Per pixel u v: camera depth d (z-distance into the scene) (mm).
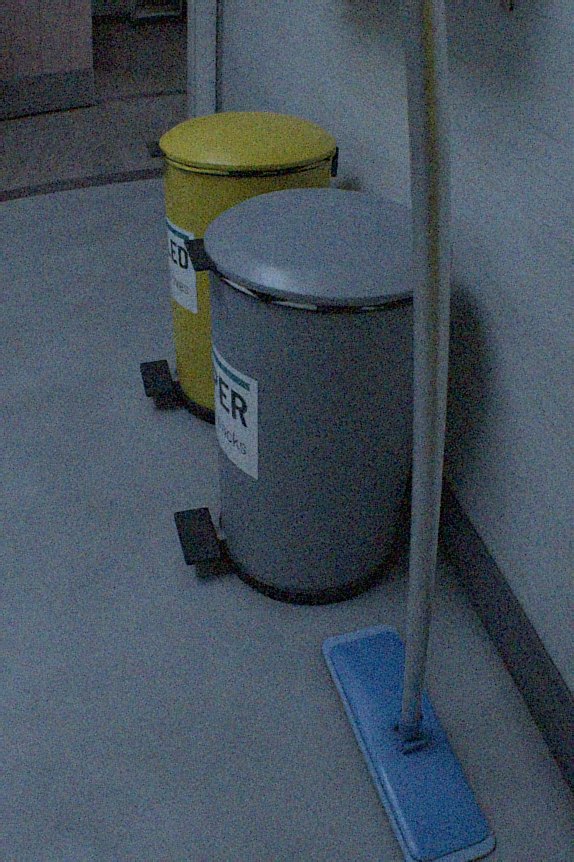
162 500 1258
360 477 940
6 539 1167
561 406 808
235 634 1052
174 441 1378
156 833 798
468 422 1047
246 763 888
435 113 356
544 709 907
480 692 979
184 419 1429
